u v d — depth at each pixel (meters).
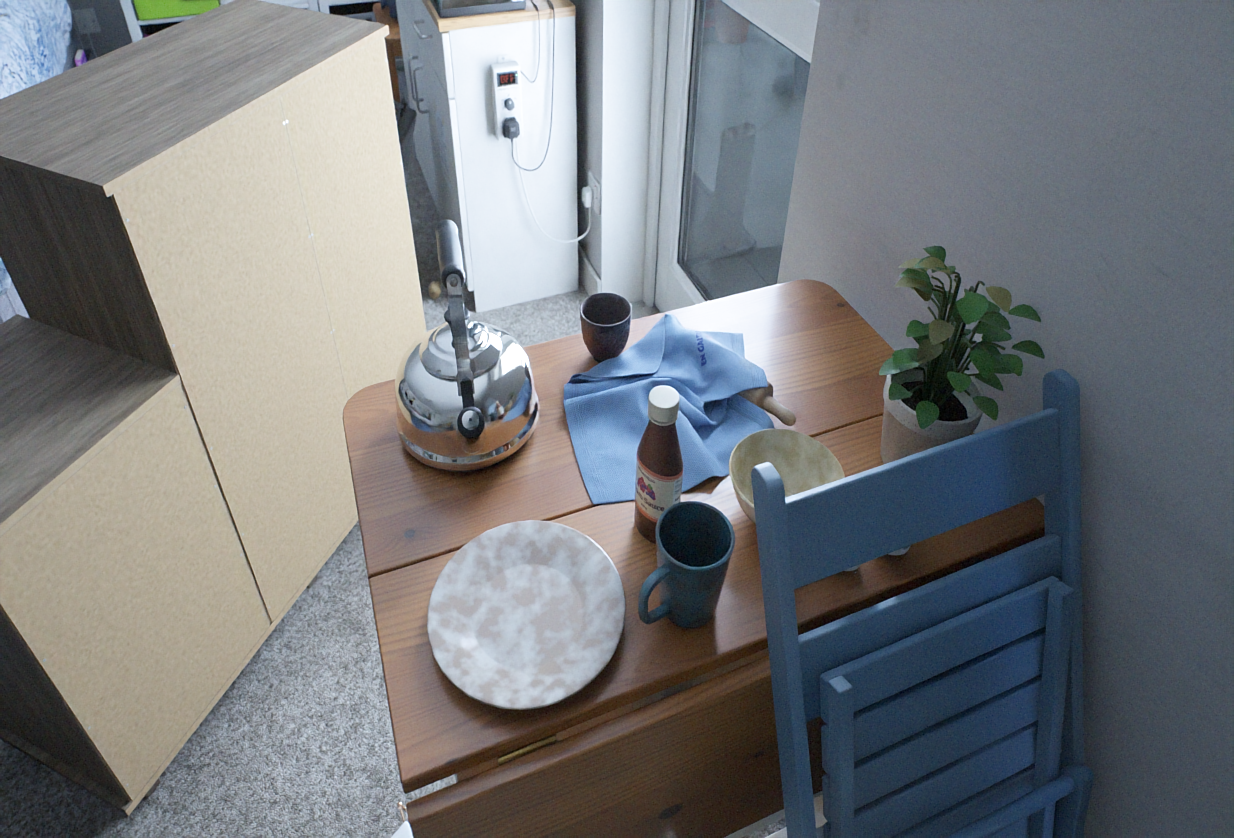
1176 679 0.848
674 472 0.831
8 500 1.072
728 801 0.945
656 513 0.865
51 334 1.330
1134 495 0.854
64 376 1.255
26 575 1.095
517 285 2.538
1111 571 0.901
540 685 0.755
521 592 0.839
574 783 0.776
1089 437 0.894
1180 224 0.751
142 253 1.155
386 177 1.664
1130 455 0.849
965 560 0.895
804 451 0.942
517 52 2.141
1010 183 0.930
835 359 1.143
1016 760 0.931
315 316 1.548
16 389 1.231
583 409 1.034
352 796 1.458
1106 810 0.975
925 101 1.034
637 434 1.016
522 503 0.937
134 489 1.234
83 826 1.412
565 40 2.173
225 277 1.313
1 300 2.172
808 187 1.323
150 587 1.308
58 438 1.157
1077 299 0.874
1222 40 0.687
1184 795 0.867
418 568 0.867
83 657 1.214
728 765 0.891
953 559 0.891
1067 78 0.834
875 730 0.828
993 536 0.916
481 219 2.365
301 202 1.442
